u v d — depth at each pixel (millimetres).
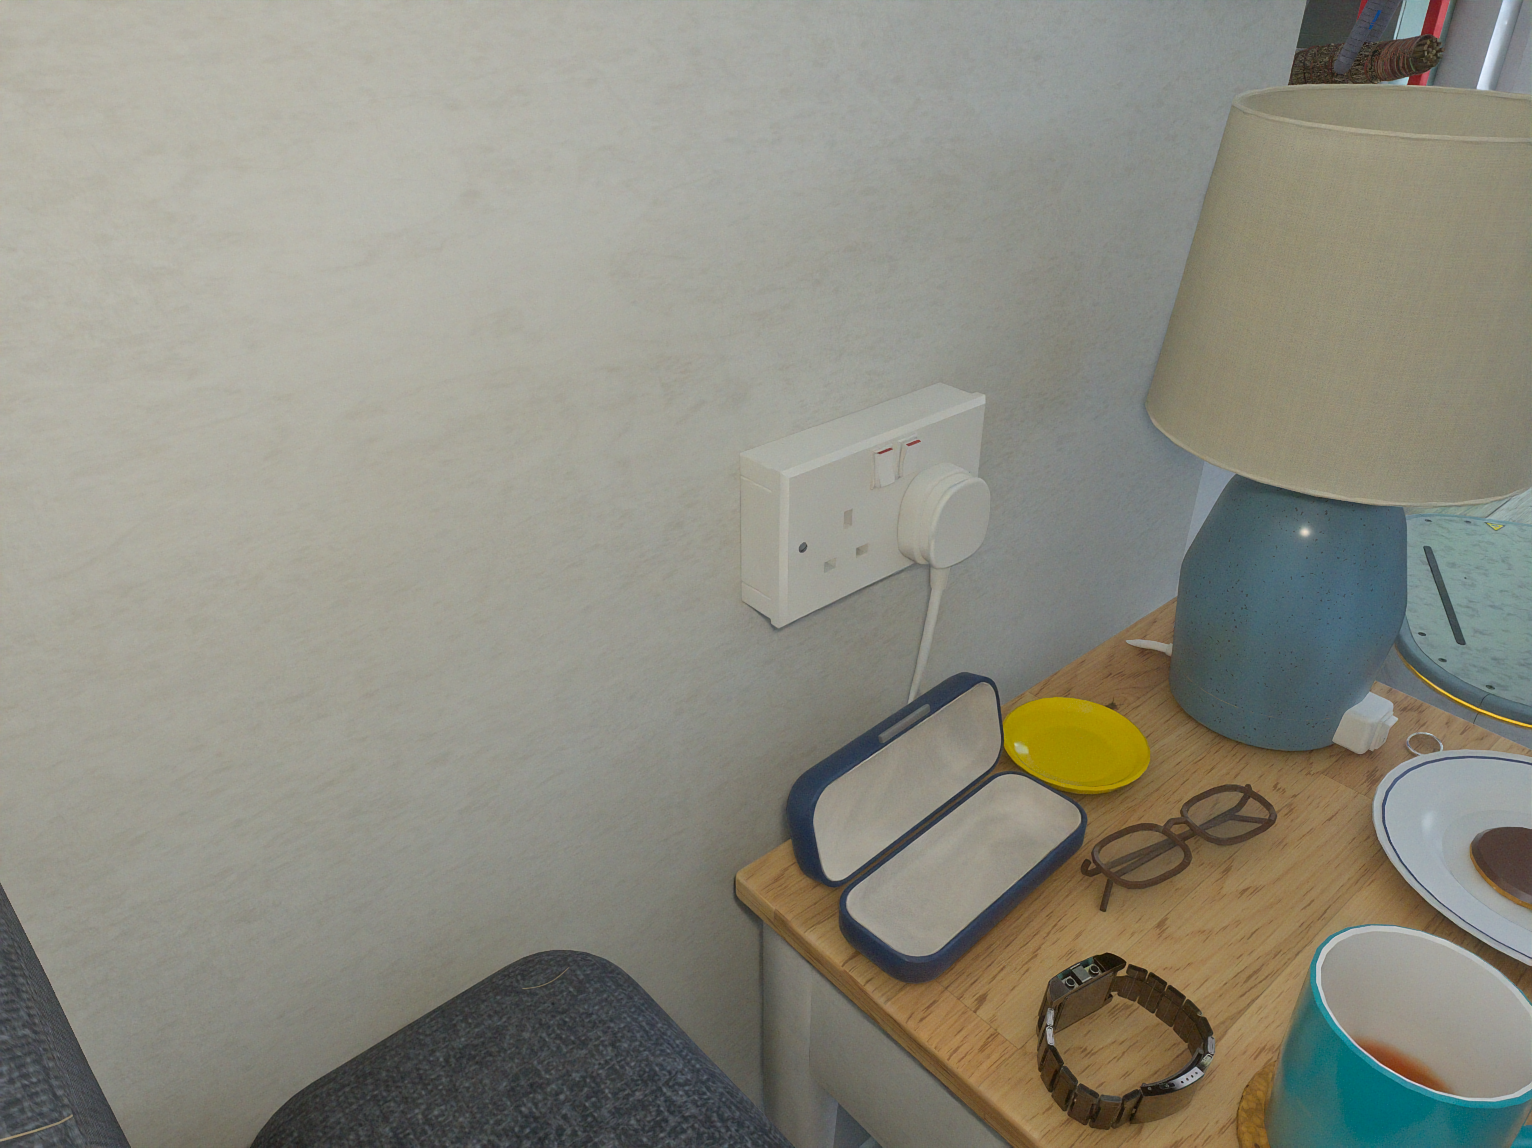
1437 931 574
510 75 386
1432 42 1135
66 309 326
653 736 570
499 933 552
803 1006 627
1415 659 1288
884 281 551
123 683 380
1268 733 687
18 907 387
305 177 355
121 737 387
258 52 333
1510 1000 426
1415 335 518
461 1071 416
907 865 605
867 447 539
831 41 471
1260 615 650
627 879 602
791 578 540
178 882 424
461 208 393
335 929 483
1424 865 592
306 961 479
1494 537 1531
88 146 314
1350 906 588
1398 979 461
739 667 594
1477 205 490
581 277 436
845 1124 914
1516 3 3361
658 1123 397
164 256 338
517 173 402
